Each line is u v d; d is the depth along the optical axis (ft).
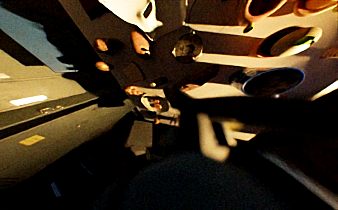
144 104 1.543
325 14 0.378
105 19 0.732
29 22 1.112
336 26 0.390
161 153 5.705
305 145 3.100
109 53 0.913
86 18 0.786
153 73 0.985
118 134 10.500
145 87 1.233
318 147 2.663
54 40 1.301
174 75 0.902
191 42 0.557
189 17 0.539
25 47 1.112
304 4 0.365
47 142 2.490
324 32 0.411
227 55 0.613
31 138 2.236
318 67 0.500
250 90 0.594
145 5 0.530
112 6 0.489
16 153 2.059
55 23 1.288
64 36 1.380
